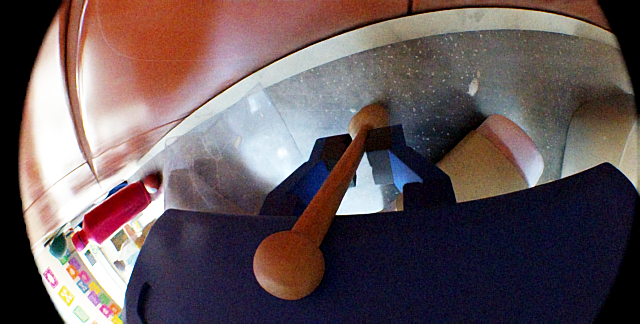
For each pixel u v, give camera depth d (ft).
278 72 0.395
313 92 0.410
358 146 0.233
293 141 0.475
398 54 0.324
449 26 0.256
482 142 0.230
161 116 0.346
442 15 0.239
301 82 0.409
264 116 0.474
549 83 0.207
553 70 0.189
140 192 1.090
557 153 0.247
